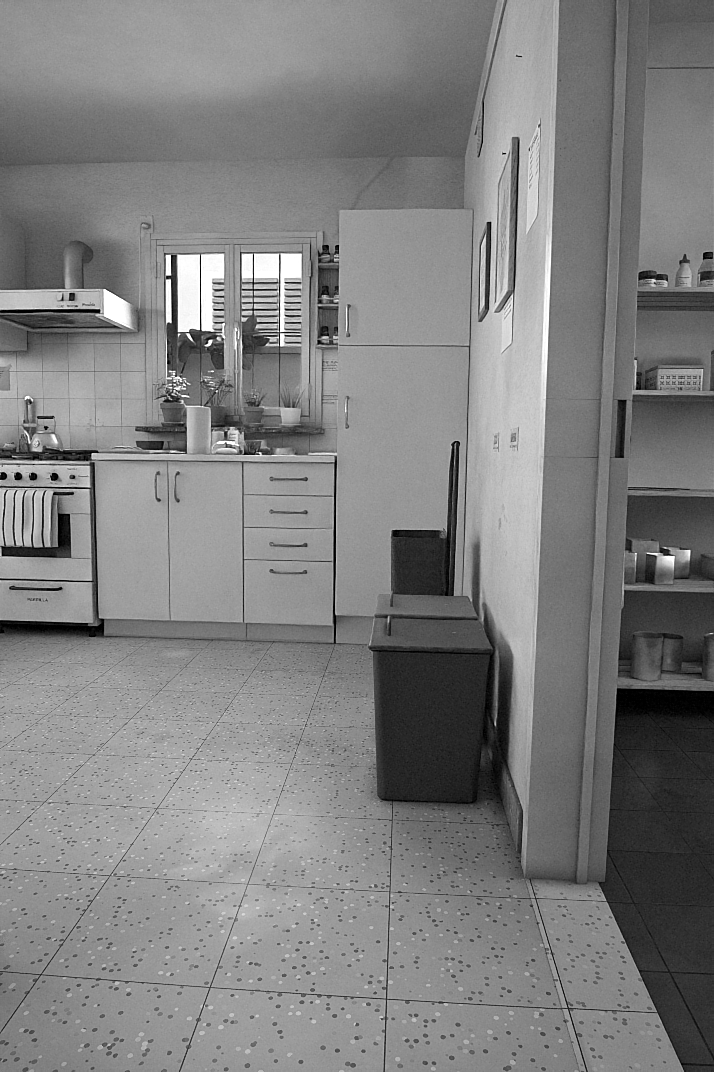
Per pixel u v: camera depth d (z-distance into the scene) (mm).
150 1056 1056
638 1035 1103
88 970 1234
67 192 3837
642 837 1700
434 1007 1162
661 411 2638
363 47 2696
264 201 3771
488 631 2344
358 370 3248
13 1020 1117
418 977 1231
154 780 1971
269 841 1667
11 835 1670
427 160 3693
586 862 1502
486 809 1833
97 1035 1093
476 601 2733
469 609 2246
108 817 1764
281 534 3352
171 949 1292
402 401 3249
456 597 2436
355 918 1390
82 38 2645
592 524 1439
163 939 1319
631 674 2514
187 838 1674
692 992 1197
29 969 1232
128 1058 1051
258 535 3360
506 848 1649
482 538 2574
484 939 1332
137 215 3824
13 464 3387
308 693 2717
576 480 1432
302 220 3768
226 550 3378
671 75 2513
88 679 2843
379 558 3332
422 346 3218
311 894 1465
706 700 2684
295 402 3749
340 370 3253
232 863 1574
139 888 1475
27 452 3573
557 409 1420
